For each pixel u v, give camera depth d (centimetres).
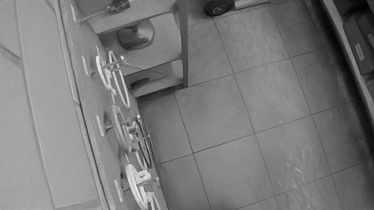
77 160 49.1
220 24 199.7
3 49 32.6
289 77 196.1
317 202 186.7
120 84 121.6
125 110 114.0
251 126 191.7
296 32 200.1
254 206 185.9
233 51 197.5
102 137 65.0
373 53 160.2
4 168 26.7
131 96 164.9
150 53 144.4
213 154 189.3
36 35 44.9
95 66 79.8
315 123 192.7
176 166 188.1
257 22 200.4
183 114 192.0
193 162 188.6
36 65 42.1
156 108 192.2
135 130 86.0
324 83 196.0
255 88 194.7
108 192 57.7
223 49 197.6
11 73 33.3
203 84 194.5
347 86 196.2
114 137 78.1
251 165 188.9
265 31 199.7
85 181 49.9
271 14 201.4
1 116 28.7
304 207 186.2
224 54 197.1
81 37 71.6
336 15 179.1
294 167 189.1
